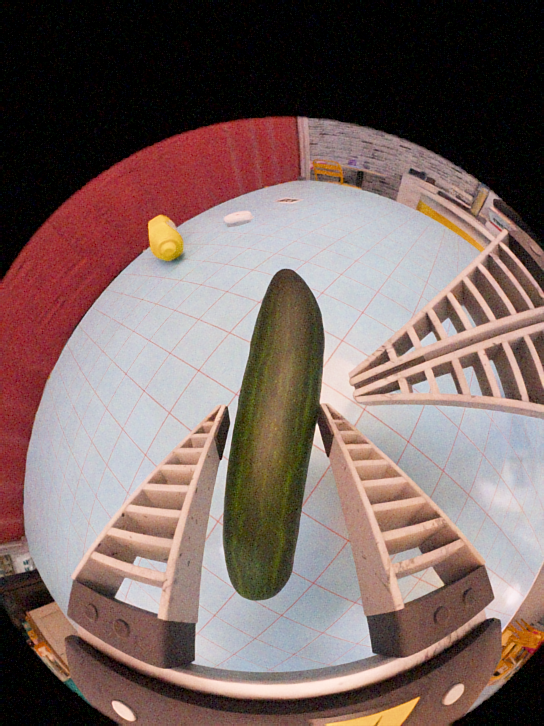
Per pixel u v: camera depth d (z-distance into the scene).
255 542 0.079
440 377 0.178
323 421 0.086
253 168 0.182
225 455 0.182
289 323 0.082
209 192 0.218
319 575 0.163
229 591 0.166
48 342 0.188
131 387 0.200
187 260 0.229
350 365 0.185
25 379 0.162
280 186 0.292
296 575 0.165
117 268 0.244
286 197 0.262
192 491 0.051
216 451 0.075
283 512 0.080
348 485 0.060
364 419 0.178
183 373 0.196
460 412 0.172
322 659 0.145
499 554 0.141
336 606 0.157
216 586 0.167
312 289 0.200
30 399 0.195
